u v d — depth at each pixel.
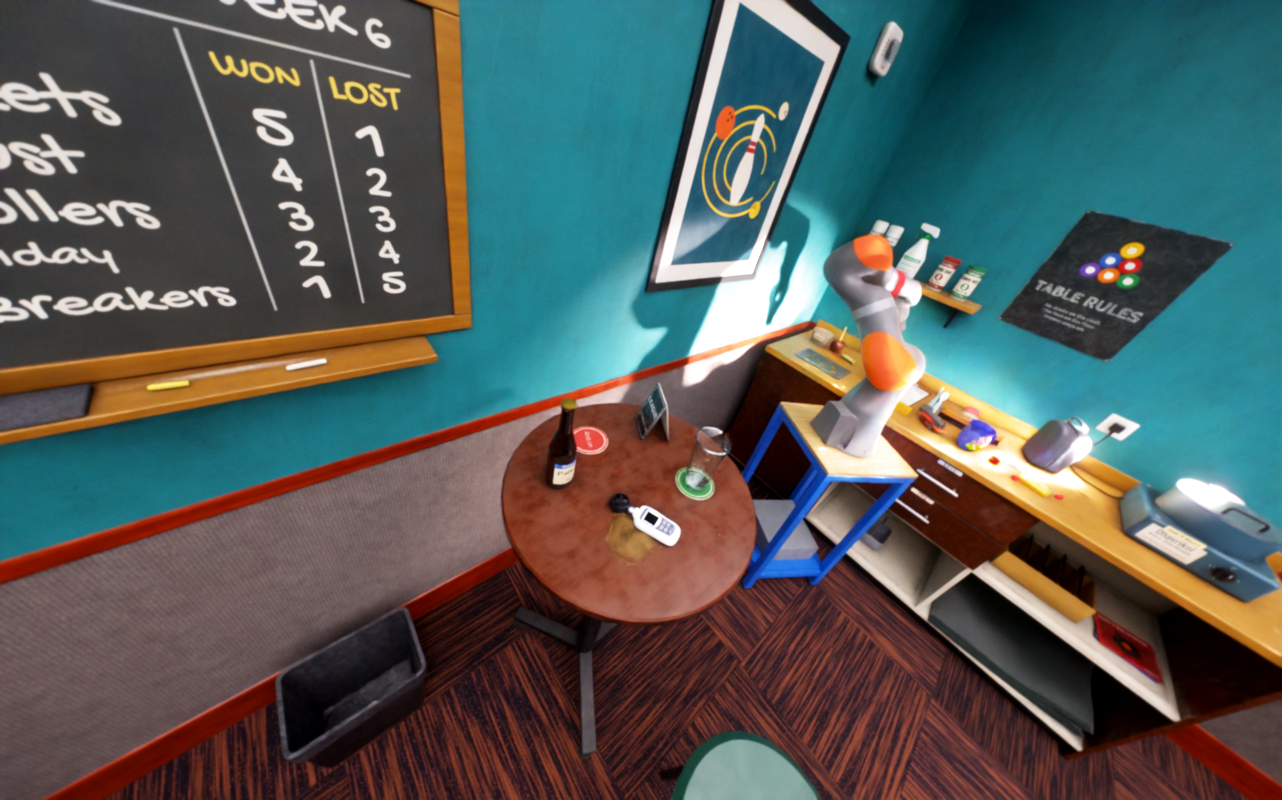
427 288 0.800
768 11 0.968
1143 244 1.434
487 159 0.746
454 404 1.016
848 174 1.723
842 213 1.904
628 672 1.447
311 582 1.033
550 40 0.705
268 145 0.548
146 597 0.783
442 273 0.803
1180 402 1.458
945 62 1.716
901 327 1.663
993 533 1.513
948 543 1.640
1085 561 1.748
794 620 1.752
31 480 0.584
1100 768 1.530
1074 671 1.643
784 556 1.812
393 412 0.913
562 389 1.265
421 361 0.783
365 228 0.675
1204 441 1.438
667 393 1.753
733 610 1.728
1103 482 1.638
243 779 1.049
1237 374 1.353
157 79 0.462
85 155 0.458
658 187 1.059
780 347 2.065
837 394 1.831
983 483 1.486
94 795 0.953
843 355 2.115
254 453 0.765
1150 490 1.452
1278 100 1.187
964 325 1.883
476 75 0.663
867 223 2.089
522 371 1.107
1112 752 1.588
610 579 0.693
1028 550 1.590
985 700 1.647
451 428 1.048
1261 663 1.193
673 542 0.767
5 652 0.681
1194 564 1.262
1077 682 1.611
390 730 1.186
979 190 1.731
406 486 1.063
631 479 0.897
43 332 0.510
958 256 1.839
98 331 0.541
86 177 0.467
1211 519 1.237
